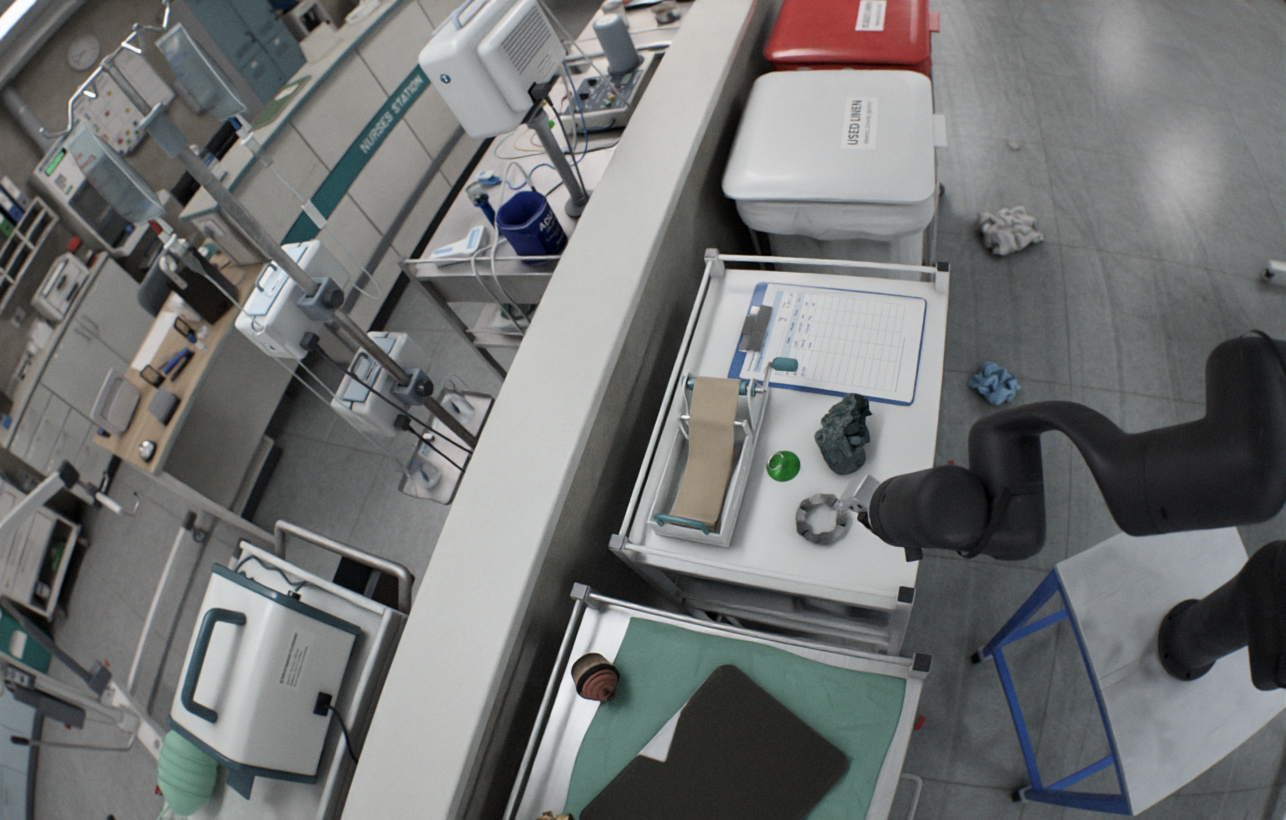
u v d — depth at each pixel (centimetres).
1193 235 179.8
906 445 98.6
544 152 167.4
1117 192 200.4
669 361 135.0
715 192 148.9
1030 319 190.1
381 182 269.6
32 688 150.1
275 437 282.0
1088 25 253.6
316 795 89.4
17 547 251.6
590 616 95.4
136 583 273.0
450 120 302.0
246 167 200.2
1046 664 141.2
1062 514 158.4
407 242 291.3
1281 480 28.3
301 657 88.6
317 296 99.7
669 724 83.0
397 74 263.3
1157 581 74.4
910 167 119.8
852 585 86.4
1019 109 236.7
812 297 117.5
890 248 136.6
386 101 262.4
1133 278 182.4
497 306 182.5
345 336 265.2
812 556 95.2
